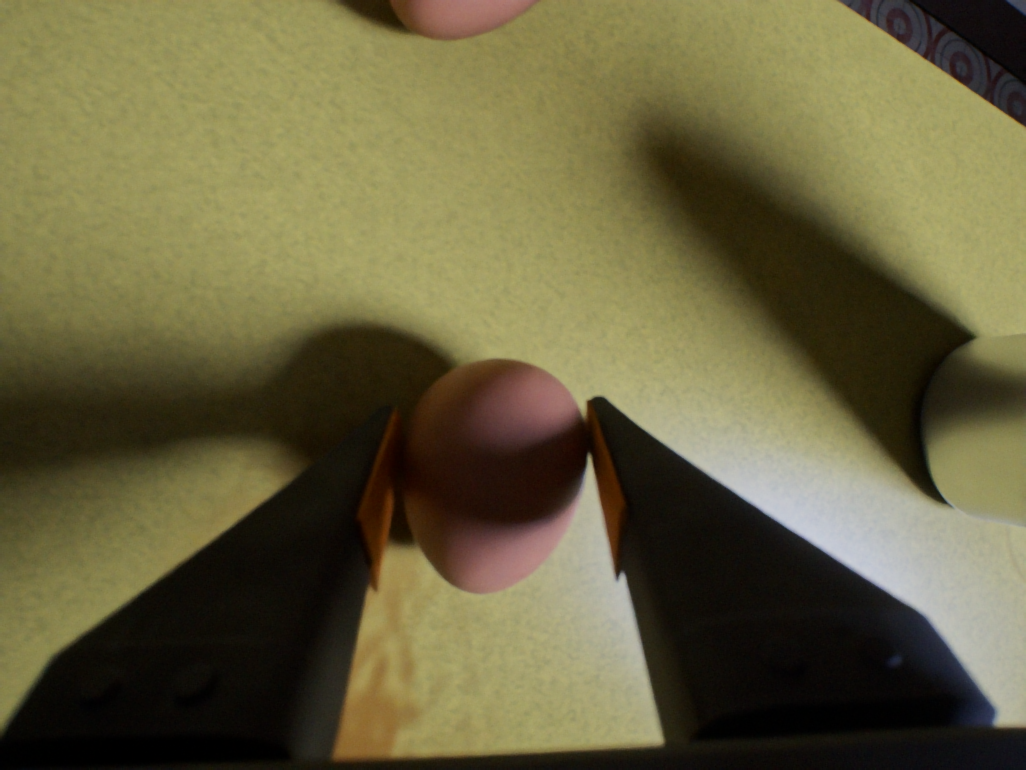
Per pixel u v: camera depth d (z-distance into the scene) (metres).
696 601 0.078
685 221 0.178
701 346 0.178
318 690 0.075
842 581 0.079
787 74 0.191
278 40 0.143
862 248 0.199
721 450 0.180
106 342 0.131
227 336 0.139
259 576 0.084
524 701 0.159
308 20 0.146
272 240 0.142
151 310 0.134
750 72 0.186
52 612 0.127
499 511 0.114
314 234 0.145
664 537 0.090
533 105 0.163
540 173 0.164
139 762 0.066
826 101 0.196
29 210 0.127
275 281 0.142
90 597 0.129
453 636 0.154
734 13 0.185
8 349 0.125
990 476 0.178
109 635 0.075
